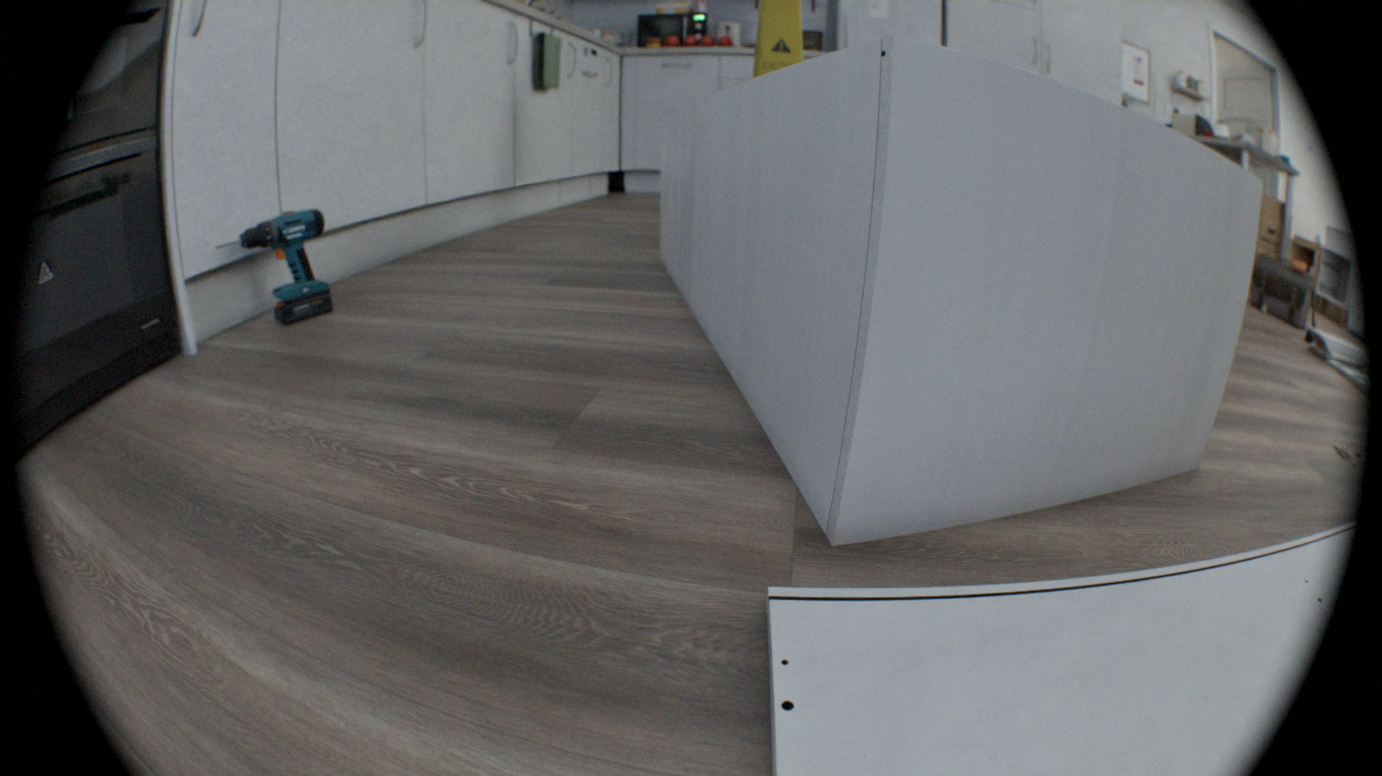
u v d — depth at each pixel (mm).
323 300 1062
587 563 446
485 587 412
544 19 2058
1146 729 242
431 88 1500
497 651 354
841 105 402
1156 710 253
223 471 516
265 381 749
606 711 317
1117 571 412
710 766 283
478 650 353
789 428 574
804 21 3302
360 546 438
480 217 2059
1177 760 210
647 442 630
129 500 431
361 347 889
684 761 286
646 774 277
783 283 570
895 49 316
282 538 432
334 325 1003
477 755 276
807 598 395
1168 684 270
